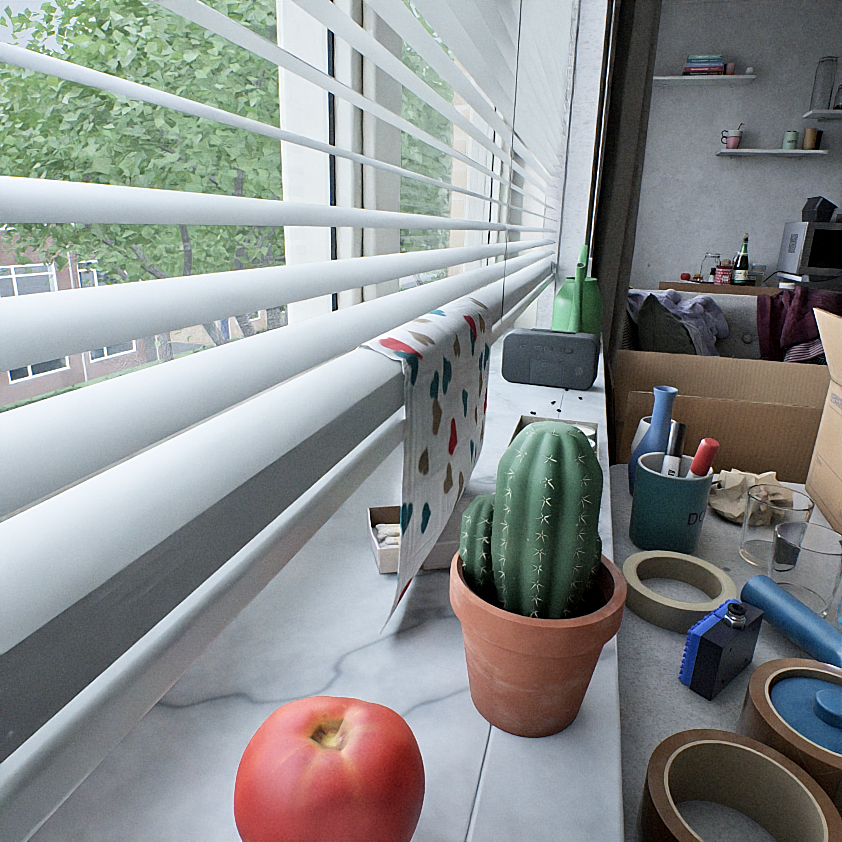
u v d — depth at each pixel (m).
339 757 0.187
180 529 0.134
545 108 0.869
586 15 1.153
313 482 0.199
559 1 0.839
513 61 0.556
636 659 0.489
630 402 0.937
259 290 0.164
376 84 0.451
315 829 0.174
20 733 0.096
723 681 0.452
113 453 0.111
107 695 0.114
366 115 0.458
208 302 0.141
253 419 0.183
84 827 0.216
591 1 1.144
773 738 0.351
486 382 0.504
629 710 0.435
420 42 0.302
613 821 0.225
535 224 1.294
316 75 0.201
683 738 0.352
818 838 0.300
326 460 0.208
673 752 0.342
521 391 0.838
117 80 0.109
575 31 1.166
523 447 0.235
